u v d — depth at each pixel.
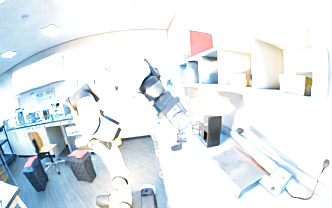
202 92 1.421
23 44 0.871
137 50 2.513
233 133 0.671
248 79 0.523
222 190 0.475
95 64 2.288
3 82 1.061
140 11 1.632
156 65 2.738
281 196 0.353
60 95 2.139
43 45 1.430
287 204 0.303
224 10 0.763
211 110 1.280
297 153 0.434
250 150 0.545
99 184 1.464
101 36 2.150
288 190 0.367
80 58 2.119
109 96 0.667
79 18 1.255
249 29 0.612
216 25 0.921
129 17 1.767
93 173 1.560
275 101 0.561
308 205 0.241
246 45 0.477
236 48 0.552
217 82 0.903
